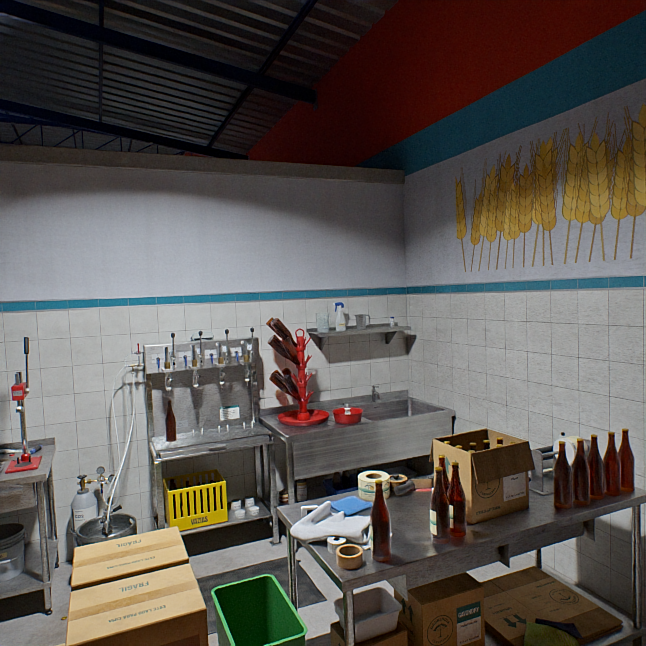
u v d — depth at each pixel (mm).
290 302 4292
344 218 4460
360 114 5323
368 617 2321
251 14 5024
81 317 3667
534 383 3391
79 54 6189
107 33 5357
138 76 6580
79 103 7738
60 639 2833
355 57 5347
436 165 4208
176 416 3873
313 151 6492
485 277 3758
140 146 14650
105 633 1226
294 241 4286
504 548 2159
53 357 3606
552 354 3241
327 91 6013
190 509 3608
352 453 3801
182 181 3909
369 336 4602
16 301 3502
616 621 2431
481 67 3665
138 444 3853
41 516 3023
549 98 3145
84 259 3661
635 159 2672
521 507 2249
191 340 3906
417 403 4566
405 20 4486
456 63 3908
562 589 2702
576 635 2342
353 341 4540
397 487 2449
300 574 3382
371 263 4582
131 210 3773
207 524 3659
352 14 4828
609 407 2897
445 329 4230
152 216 3833
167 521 3718
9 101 7649
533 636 2319
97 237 3689
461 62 3855
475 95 3739
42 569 3043
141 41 5491
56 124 10535
